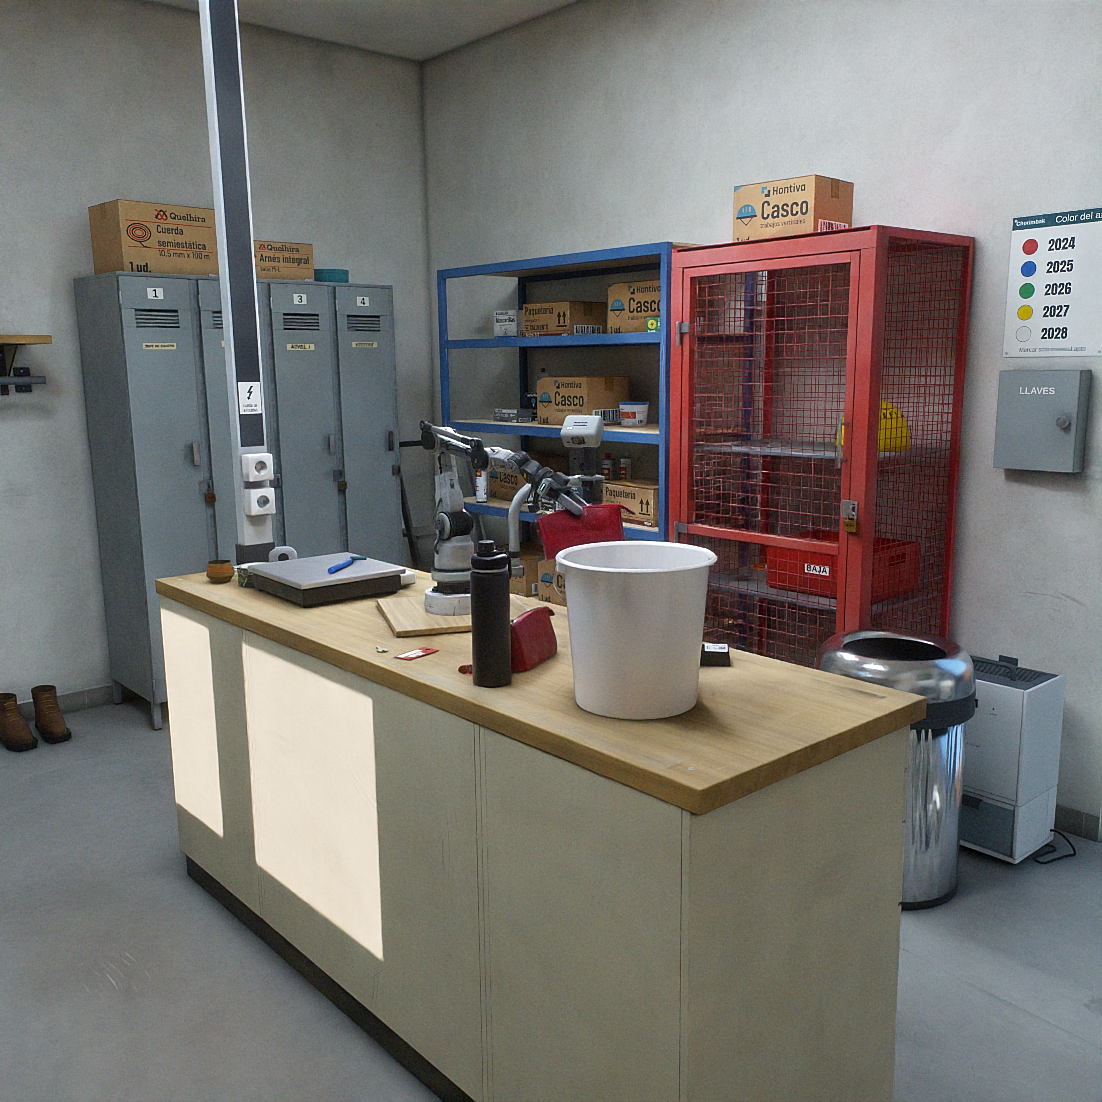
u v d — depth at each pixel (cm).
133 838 337.8
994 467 329.5
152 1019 244.8
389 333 484.6
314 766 237.1
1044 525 328.0
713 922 156.3
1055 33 308.1
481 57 500.5
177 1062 229.7
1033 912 287.4
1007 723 306.0
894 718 179.8
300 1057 230.5
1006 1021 240.8
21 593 443.6
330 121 507.8
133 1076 225.6
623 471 449.1
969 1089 218.8
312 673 232.0
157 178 458.2
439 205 540.3
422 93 538.8
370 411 481.4
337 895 236.5
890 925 192.2
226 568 289.2
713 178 406.7
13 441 434.0
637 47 427.2
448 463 245.5
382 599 260.5
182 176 465.1
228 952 271.7
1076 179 308.5
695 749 162.2
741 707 181.6
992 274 330.2
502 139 496.7
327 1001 250.3
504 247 505.8
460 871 196.8
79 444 451.0
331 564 279.5
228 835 280.5
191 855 303.4
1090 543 318.4
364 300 472.0
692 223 417.2
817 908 175.0
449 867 199.5
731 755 159.6
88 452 453.8
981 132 327.4
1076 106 306.2
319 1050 232.7
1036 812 314.9
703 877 153.3
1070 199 310.4
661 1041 160.2
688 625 174.6
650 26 420.7
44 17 422.4
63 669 458.8
